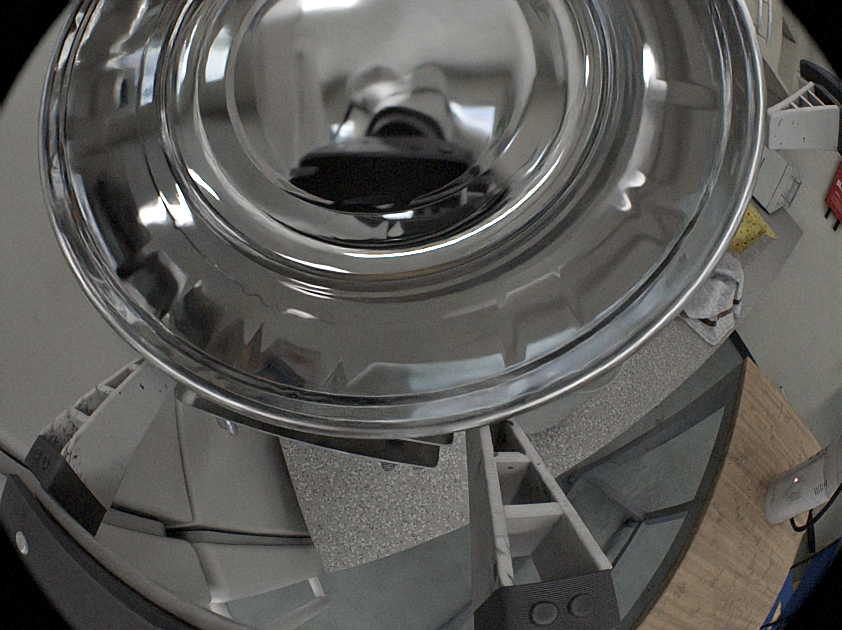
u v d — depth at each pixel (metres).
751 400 0.365
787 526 0.208
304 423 0.076
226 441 0.288
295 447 0.369
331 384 0.085
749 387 0.379
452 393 0.077
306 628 0.783
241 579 0.175
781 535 0.203
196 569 0.132
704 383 1.379
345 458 0.365
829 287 0.713
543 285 0.086
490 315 0.092
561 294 0.079
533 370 0.071
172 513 0.145
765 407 0.353
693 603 0.198
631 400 0.408
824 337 0.785
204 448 0.235
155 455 0.158
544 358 0.071
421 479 0.355
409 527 0.322
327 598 0.386
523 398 0.068
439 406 0.076
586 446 0.374
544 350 0.072
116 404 0.063
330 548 0.302
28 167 0.056
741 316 0.499
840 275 0.612
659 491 1.088
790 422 0.326
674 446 1.201
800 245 0.878
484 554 0.051
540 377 0.068
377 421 0.077
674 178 0.054
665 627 0.188
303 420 0.077
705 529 0.263
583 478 1.036
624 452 0.796
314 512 0.325
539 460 0.064
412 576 0.953
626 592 0.838
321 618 0.820
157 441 0.167
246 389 0.078
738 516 0.259
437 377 0.082
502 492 0.070
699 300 0.469
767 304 1.208
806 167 0.662
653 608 0.214
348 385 0.085
